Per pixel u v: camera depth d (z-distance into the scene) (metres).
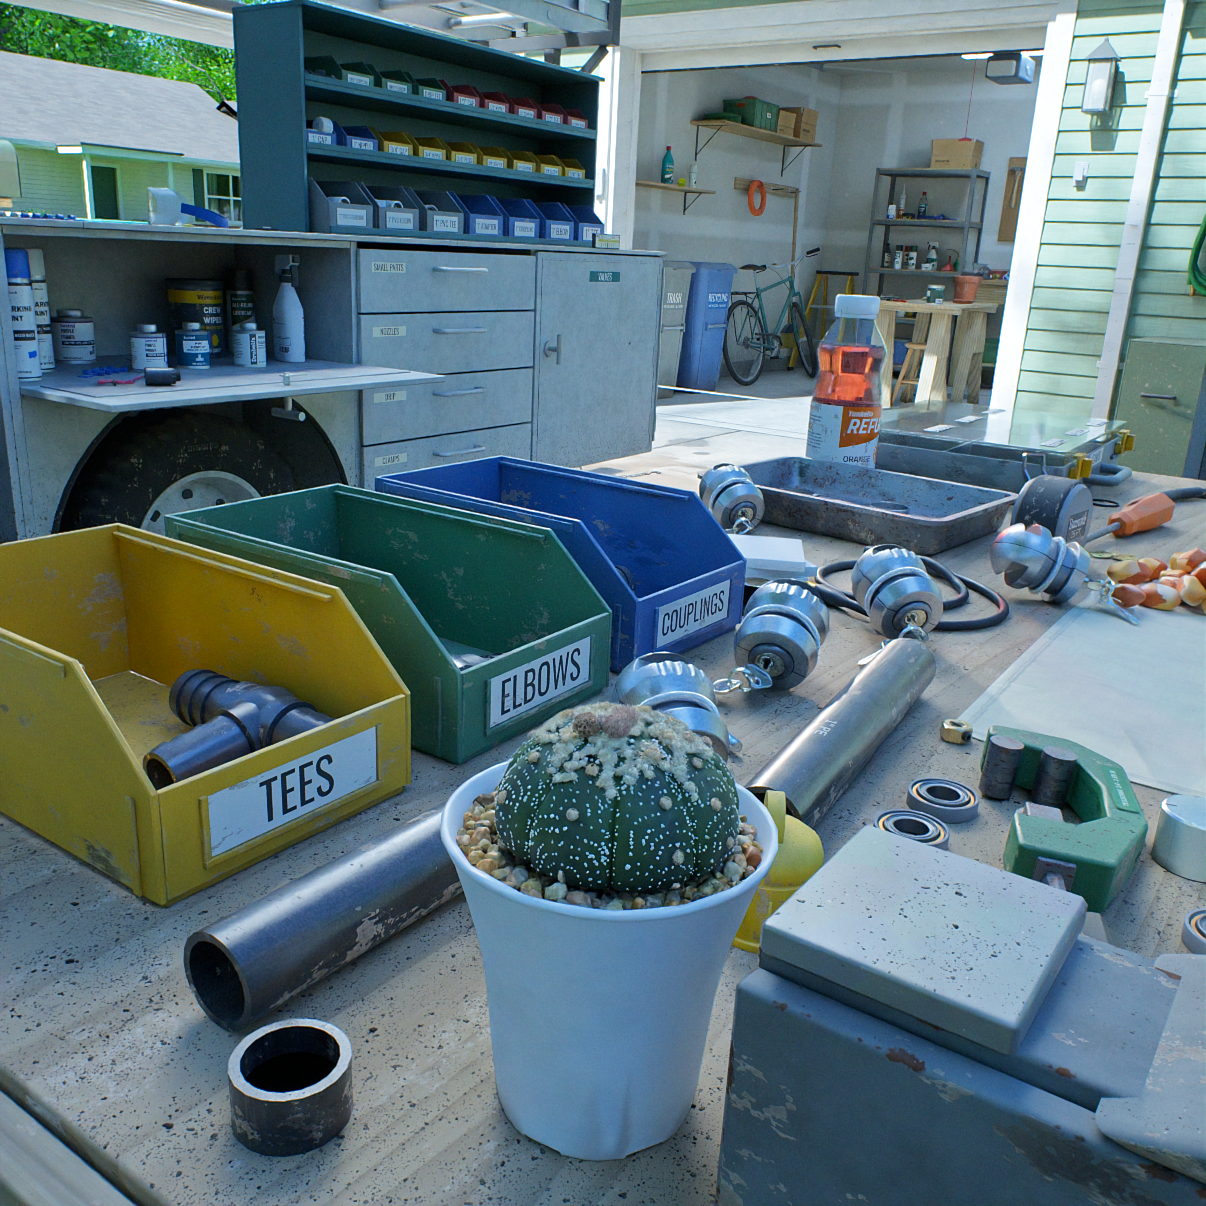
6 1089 0.319
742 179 9.065
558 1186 0.288
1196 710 0.625
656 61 6.661
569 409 3.344
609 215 6.824
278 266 2.581
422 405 2.832
